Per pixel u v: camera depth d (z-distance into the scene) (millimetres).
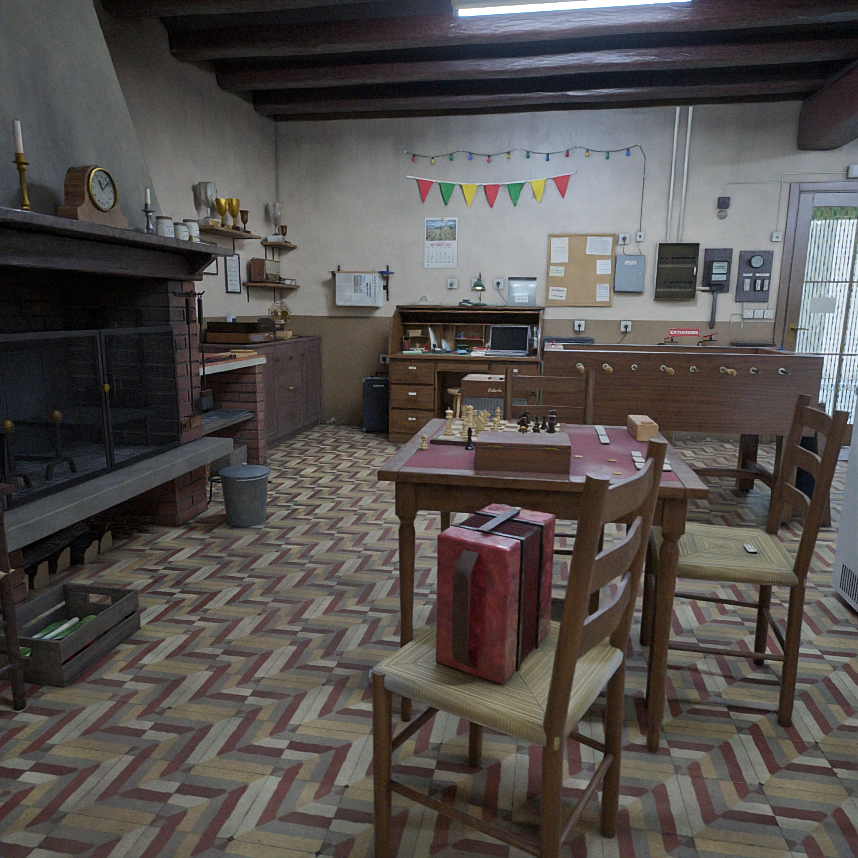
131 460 2943
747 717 1856
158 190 4231
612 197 5522
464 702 1162
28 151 2495
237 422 4335
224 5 3573
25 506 2344
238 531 3330
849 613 2504
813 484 3551
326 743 1725
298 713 1850
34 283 3127
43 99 2601
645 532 1276
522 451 1627
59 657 1941
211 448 3361
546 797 1100
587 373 2636
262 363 4570
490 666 1211
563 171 5552
